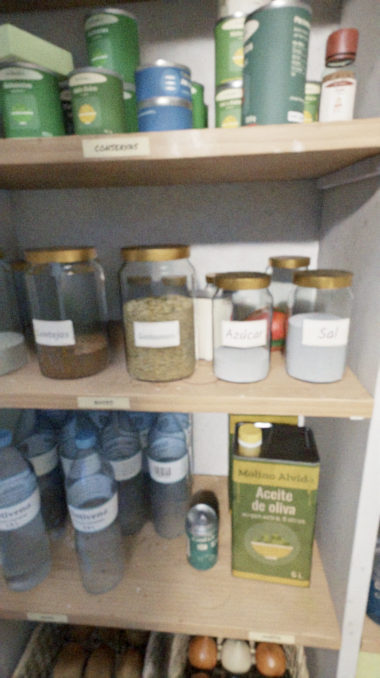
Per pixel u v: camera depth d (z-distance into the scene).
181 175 0.583
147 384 0.536
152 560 0.757
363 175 0.475
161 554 0.770
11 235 0.813
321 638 0.619
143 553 0.773
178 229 0.804
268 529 0.664
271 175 0.633
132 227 0.813
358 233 0.540
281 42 0.382
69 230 0.830
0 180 0.594
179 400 0.502
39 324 0.531
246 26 0.399
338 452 0.630
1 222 0.778
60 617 0.670
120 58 0.487
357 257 0.542
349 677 0.647
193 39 0.691
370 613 0.628
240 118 0.492
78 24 0.703
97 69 0.416
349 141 0.382
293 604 0.668
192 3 0.674
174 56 0.702
